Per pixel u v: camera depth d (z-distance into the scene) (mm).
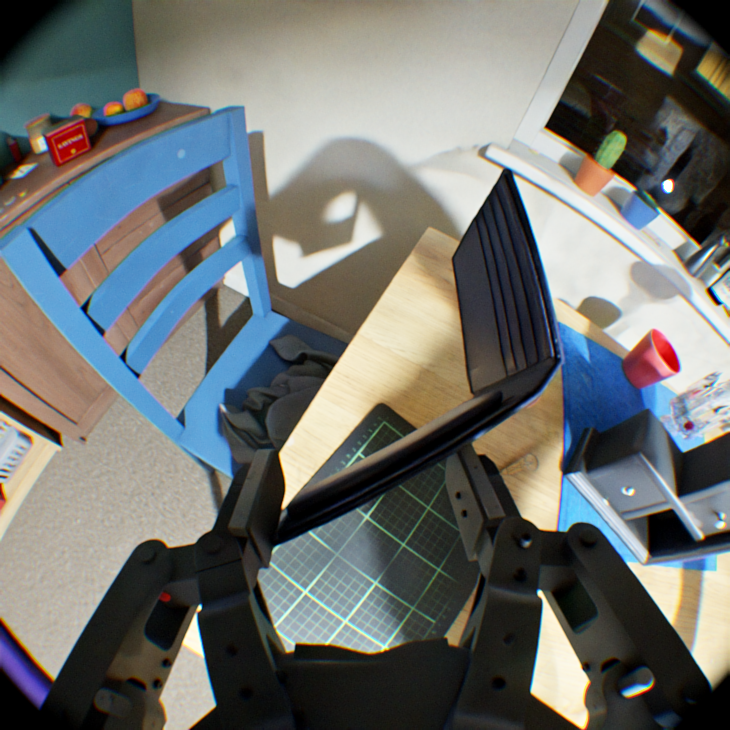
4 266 392
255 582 74
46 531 670
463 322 202
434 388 408
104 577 674
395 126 594
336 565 274
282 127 693
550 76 454
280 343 728
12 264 176
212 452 583
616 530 331
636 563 320
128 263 343
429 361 429
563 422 424
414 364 421
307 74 554
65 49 363
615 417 451
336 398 372
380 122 599
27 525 648
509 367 145
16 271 183
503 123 493
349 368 397
